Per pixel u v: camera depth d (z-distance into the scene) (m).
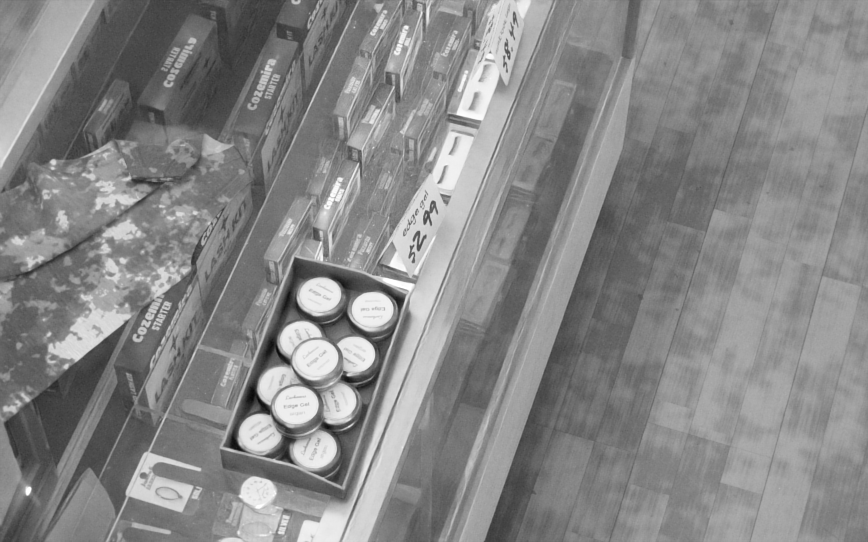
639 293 3.146
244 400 1.914
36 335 1.978
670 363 3.077
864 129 3.328
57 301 2.000
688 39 3.430
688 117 3.338
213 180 2.083
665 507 2.942
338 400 1.913
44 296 2.003
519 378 2.688
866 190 3.260
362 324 1.960
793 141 3.313
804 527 2.927
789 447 2.999
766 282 3.160
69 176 2.084
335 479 1.893
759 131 3.323
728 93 3.366
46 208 2.051
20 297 2.002
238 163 2.095
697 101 3.356
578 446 2.996
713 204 3.241
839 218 3.229
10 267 2.006
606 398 3.042
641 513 2.937
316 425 1.883
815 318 3.124
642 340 3.099
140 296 2.002
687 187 3.259
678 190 3.256
